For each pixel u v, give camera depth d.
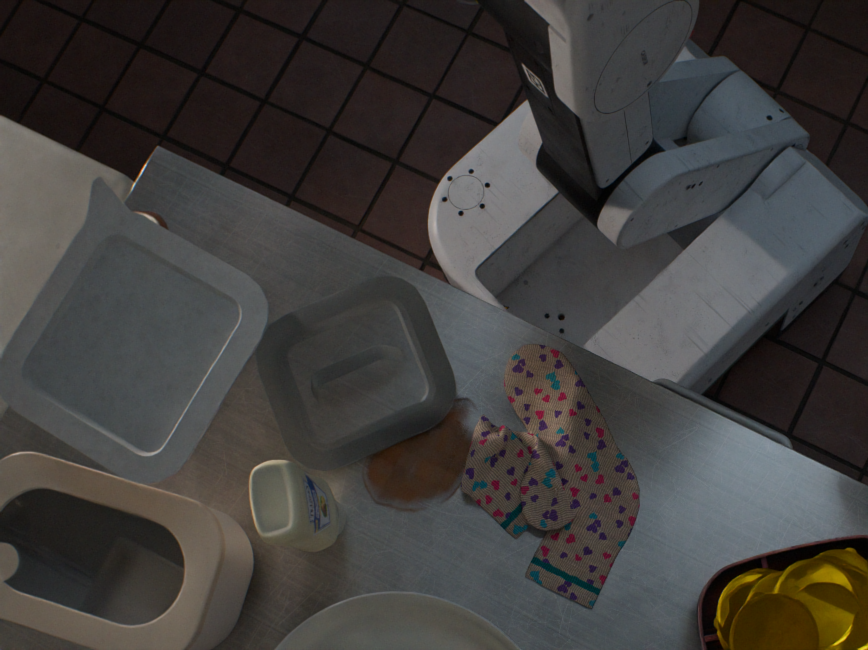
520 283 1.774
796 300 1.740
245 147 2.050
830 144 2.044
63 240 1.106
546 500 1.013
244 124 2.057
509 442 1.032
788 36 2.081
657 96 1.518
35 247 1.105
